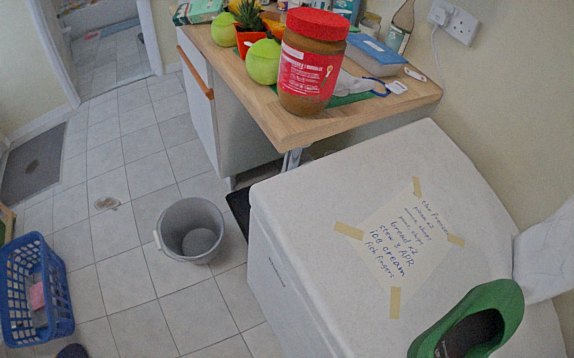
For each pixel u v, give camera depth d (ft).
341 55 0.992
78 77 7.178
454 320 0.688
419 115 2.169
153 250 3.807
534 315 0.718
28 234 2.836
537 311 0.726
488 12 0.947
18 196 4.157
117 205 4.247
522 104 1.029
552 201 0.915
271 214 1.195
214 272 3.667
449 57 1.542
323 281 1.006
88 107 6.016
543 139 0.918
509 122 1.210
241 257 3.830
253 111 1.430
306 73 1.052
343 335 0.865
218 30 1.665
